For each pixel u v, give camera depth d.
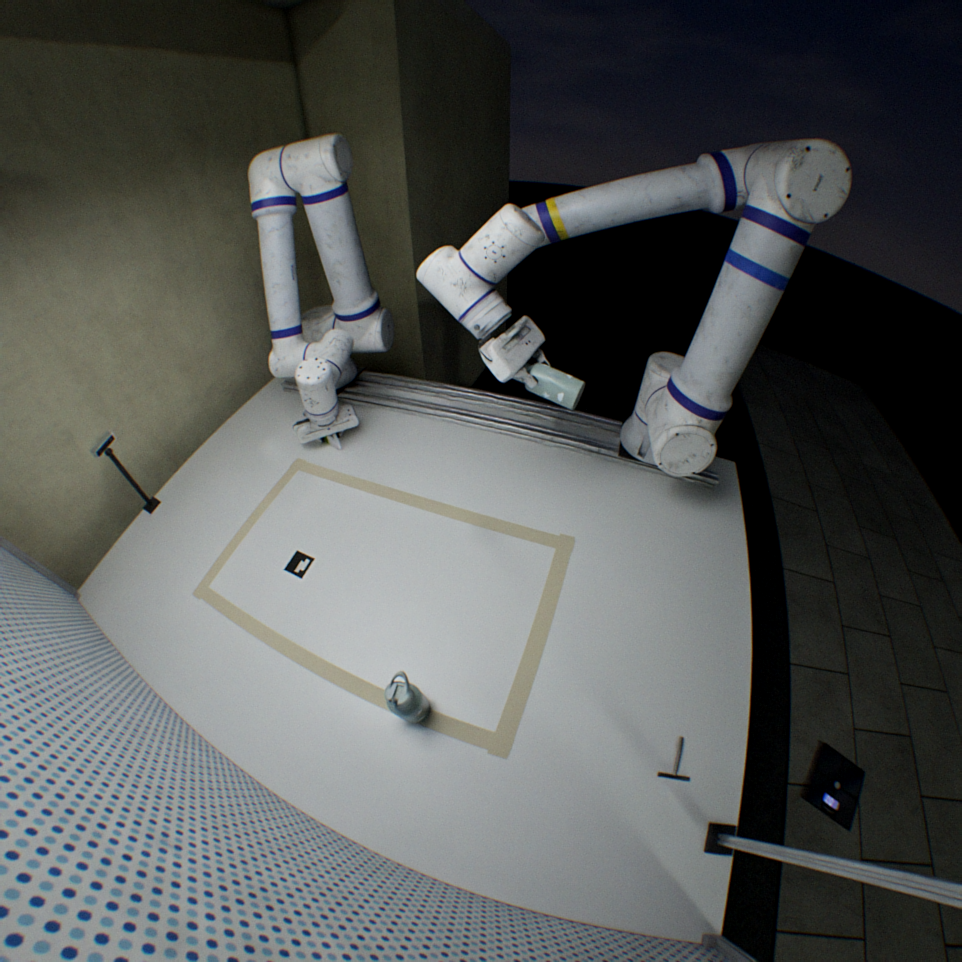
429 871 0.435
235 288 1.229
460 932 0.275
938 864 0.586
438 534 0.935
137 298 0.841
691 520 0.951
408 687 0.535
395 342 1.964
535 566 0.873
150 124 0.601
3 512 0.576
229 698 0.625
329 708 0.640
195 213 0.903
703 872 0.394
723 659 0.685
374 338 1.143
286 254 0.799
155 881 0.149
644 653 0.716
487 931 0.292
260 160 0.612
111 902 0.110
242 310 1.311
